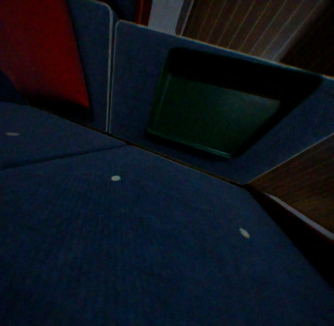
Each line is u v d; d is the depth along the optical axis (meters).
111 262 0.091
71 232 0.101
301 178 0.670
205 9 0.414
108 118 0.402
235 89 0.241
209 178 0.353
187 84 0.262
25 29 0.220
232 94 0.247
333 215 0.749
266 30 0.400
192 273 0.103
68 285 0.074
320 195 0.696
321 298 0.120
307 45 0.393
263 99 0.236
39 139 0.233
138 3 0.251
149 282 0.088
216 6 0.403
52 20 0.218
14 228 0.091
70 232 0.101
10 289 0.066
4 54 0.264
